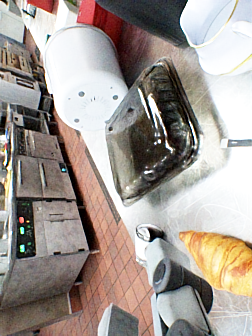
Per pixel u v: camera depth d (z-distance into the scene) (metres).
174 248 0.100
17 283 2.152
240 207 0.272
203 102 0.337
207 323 0.064
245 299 0.260
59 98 0.439
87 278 2.655
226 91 0.306
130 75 0.535
